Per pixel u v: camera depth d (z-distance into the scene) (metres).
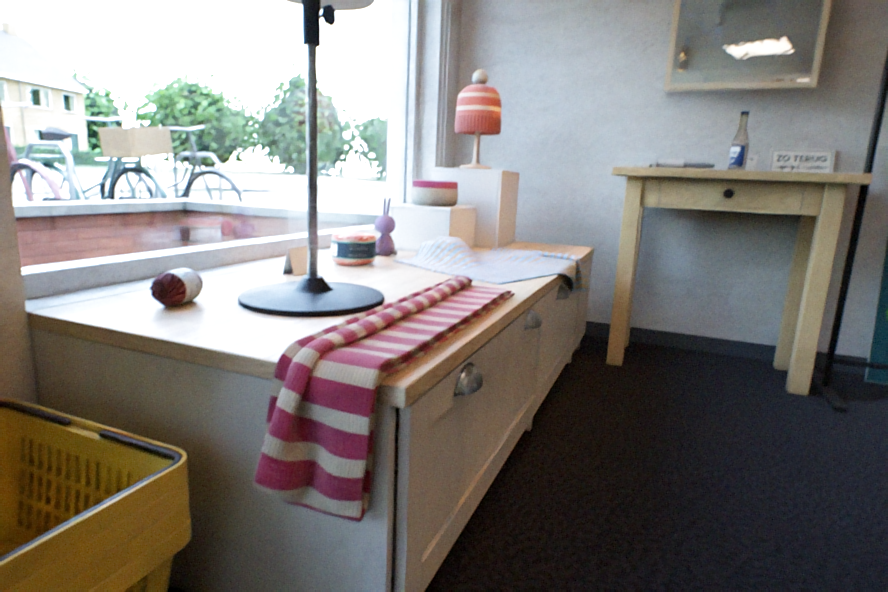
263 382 0.790
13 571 0.551
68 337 0.944
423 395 0.763
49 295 1.098
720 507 1.259
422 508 0.809
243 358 0.795
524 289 1.362
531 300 1.314
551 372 1.710
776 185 1.905
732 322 2.397
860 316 2.211
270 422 0.739
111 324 0.918
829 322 2.256
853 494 1.338
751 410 1.823
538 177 2.611
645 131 2.397
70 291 1.136
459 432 0.954
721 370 2.213
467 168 2.207
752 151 2.255
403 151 2.532
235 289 1.224
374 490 0.746
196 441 0.866
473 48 2.622
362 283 1.351
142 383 0.891
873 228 2.144
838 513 1.255
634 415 1.744
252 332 0.906
